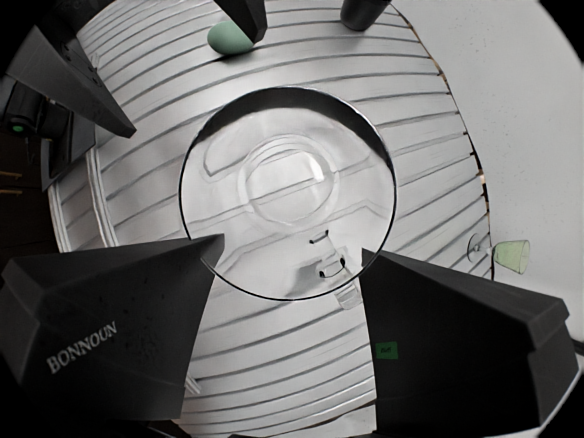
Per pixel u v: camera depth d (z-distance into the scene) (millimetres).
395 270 63
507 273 319
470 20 161
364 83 287
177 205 254
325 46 274
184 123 255
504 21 99
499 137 256
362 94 287
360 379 310
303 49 269
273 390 285
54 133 155
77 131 190
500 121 235
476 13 137
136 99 232
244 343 274
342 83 281
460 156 325
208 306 265
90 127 196
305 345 289
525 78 134
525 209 244
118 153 233
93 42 192
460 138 324
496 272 357
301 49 269
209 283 86
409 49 301
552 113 112
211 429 269
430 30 264
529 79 127
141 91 232
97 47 196
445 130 316
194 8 231
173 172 251
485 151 309
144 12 209
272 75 265
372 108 290
